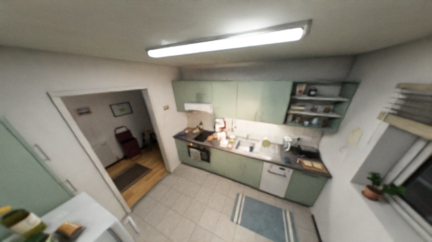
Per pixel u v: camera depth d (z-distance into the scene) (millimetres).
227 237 1556
